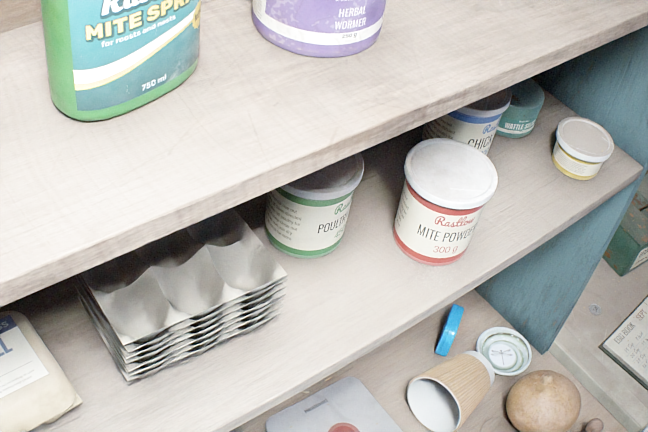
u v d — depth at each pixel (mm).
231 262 699
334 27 534
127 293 655
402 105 519
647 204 1385
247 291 660
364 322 749
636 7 657
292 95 519
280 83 528
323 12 525
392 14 603
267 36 560
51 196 440
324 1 519
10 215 428
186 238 702
